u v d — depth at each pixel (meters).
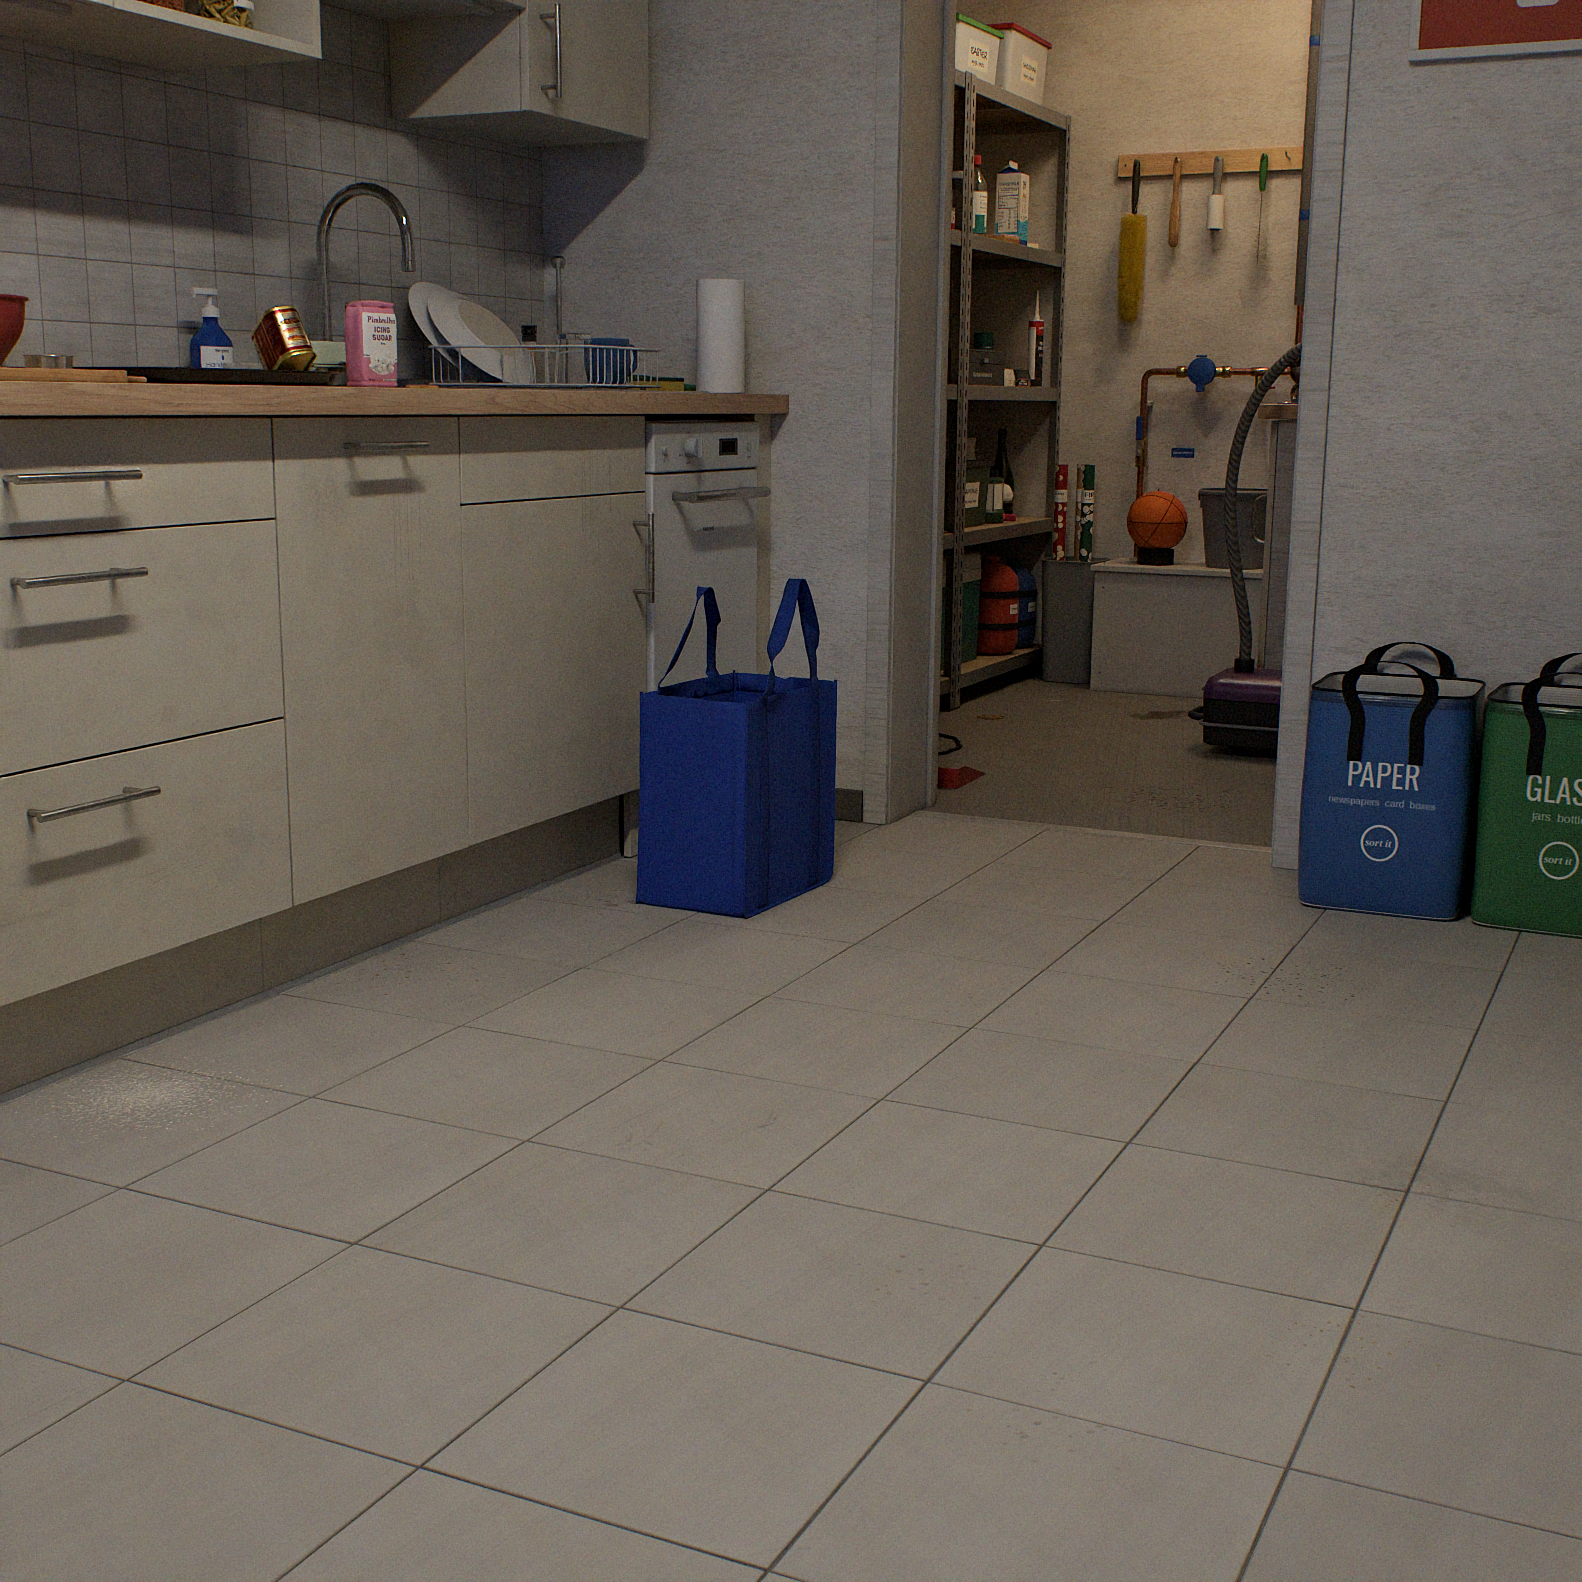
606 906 3.486
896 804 4.209
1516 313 3.461
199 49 3.043
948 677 5.721
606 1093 2.549
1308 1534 1.562
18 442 2.333
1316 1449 1.690
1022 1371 1.823
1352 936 3.331
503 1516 1.578
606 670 3.618
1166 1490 1.624
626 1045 2.734
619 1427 1.716
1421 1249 2.093
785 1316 1.927
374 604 2.978
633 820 3.847
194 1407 1.744
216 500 2.647
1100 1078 2.616
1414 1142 2.399
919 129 3.970
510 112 3.680
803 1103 2.514
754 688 3.702
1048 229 6.300
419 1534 1.552
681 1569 1.509
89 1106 2.481
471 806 3.264
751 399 3.954
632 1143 2.374
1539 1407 1.765
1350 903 3.481
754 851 3.412
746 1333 1.891
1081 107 6.184
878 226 3.942
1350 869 3.463
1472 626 3.588
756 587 4.117
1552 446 3.474
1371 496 3.625
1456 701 3.349
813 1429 1.716
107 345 3.190
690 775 3.413
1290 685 3.742
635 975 3.070
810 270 4.036
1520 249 3.439
